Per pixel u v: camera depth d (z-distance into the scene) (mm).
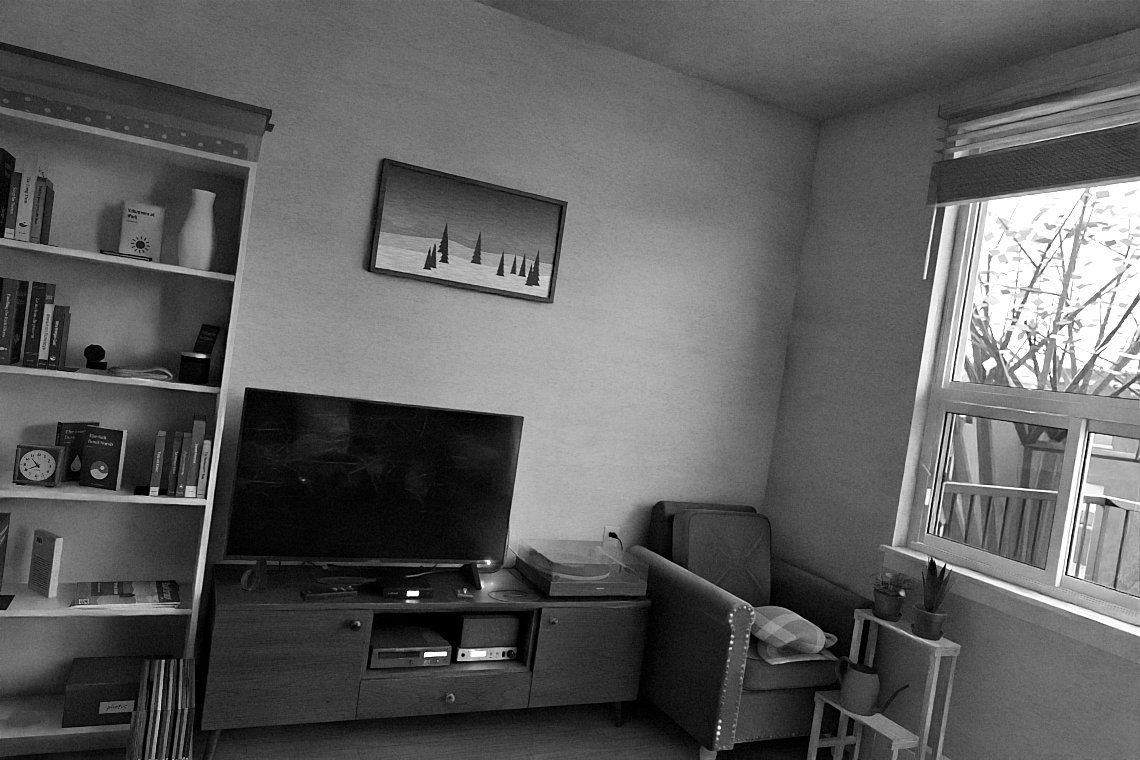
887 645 2966
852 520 3186
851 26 2662
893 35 2683
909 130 3156
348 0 2703
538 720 2948
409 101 2821
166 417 2546
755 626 2857
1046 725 2412
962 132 2961
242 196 2583
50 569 2321
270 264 2672
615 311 3252
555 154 3077
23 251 2344
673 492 3454
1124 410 2387
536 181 3054
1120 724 2231
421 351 2920
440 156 2886
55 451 2258
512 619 2801
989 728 2573
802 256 3631
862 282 3285
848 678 2702
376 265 2799
